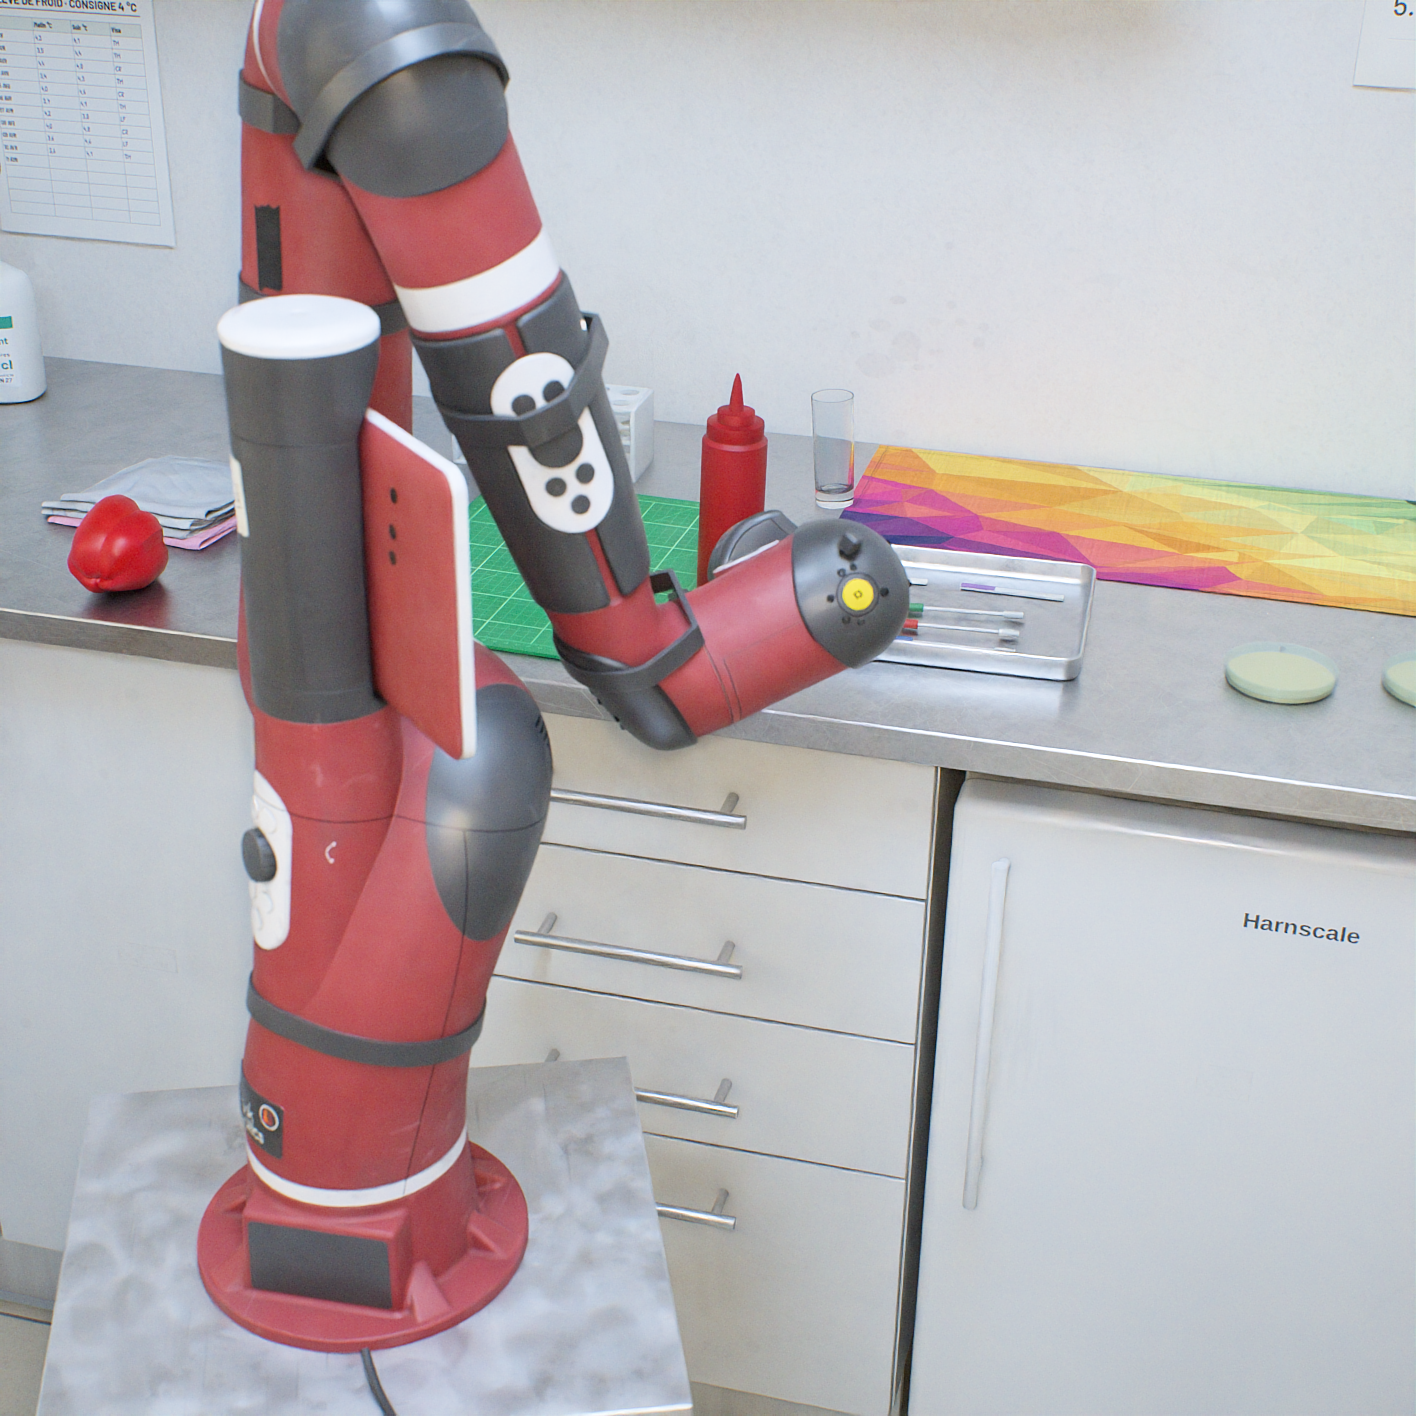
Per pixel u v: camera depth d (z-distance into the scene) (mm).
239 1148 1482
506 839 1246
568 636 1287
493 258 1149
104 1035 2112
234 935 2014
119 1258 1383
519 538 1244
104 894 2033
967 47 2063
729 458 1801
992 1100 1865
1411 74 1969
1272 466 2166
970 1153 1841
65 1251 1389
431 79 1099
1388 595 1930
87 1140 1487
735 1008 1904
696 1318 2076
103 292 2418
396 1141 1294
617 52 2151
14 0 2286
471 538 2009
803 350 2238
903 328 2200
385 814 1233
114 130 2322
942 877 1893
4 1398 2286
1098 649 1827
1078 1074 1830
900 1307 2032
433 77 1099
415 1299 1329
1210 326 2120
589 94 2177
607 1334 1330
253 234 1299
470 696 1124
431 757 1245
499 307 1161
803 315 2221
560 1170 1466
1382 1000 1726
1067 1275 1927
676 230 2216
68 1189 2219
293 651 1172
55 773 1984
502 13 2164
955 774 1886
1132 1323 1932
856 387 2241
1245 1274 1877
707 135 2165
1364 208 2035
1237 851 1701
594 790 1842
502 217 1145
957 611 1872
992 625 1859
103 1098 1528
